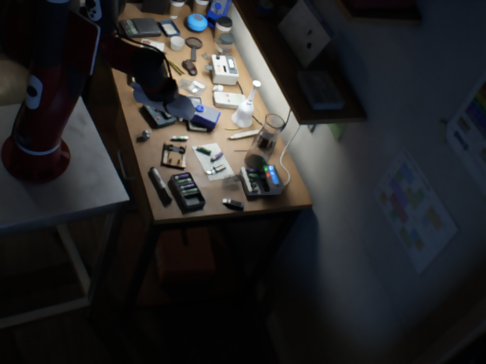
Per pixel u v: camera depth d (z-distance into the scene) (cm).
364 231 179.7
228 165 205.6
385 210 170.7
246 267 252.4
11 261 238.3
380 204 172.9
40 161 176.4
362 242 180.4
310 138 208.6
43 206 171.2
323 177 200.9
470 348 134.0
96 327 226.4
